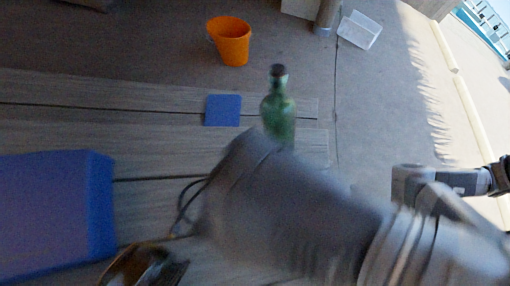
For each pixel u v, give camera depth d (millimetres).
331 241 66
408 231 84
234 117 433
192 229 56
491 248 99
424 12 3087
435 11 3124
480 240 105
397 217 85
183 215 169
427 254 76
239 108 453
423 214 237
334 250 66
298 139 421
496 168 512
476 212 198
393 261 71
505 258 92
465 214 167
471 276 70
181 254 153
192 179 196
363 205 79
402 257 72
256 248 54
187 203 178
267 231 54
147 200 125
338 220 70
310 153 441
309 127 699
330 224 68
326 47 1289
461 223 155
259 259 56
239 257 52
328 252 65
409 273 70
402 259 72
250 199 50
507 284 86
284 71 185
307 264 64
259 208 52
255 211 51
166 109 247
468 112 2785
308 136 446
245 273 239
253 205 51
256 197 52
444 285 69
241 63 696
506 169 493
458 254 77
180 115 283
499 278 78
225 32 536
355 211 75
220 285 192
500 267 80
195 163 205
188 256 162
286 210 59
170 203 156
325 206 69
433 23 3202
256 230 52
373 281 66
